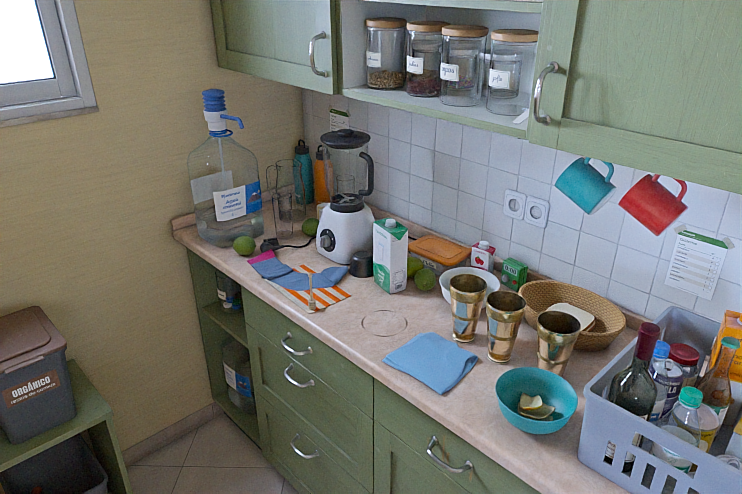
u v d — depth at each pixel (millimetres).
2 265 1627
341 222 1692
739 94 828
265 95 2047
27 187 1605
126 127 1741
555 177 1478
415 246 1706
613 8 917
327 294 1580
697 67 856
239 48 1751
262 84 2024
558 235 1527
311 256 1786
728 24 811
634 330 1433
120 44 1650
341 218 1691
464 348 1366
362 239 1728
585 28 960
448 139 1700
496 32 1172
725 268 1243
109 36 1623
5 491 1711
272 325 1673
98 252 1811
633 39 910
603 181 1139
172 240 1981
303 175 2106
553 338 1164
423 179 1830
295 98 2143
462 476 1228
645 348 927
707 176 888
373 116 1906
